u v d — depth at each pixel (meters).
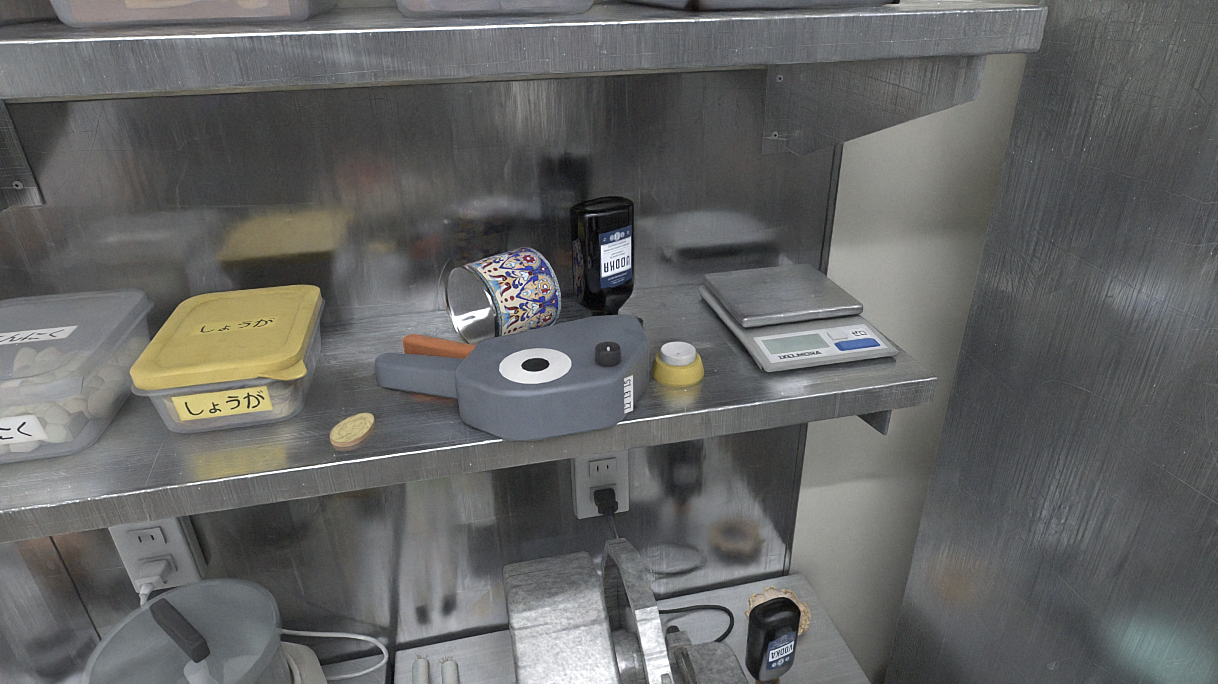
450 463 0.581
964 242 0.931
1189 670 0.581
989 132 0.868
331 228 0.743
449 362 0.619
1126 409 0.609
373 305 0.789
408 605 0.988
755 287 0.775
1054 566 0.709
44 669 0.901
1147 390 0.588
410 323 0.778
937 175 0.878
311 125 0.696
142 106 0.657
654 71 0.747
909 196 0.882
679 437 0.622
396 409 0.624
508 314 0.681
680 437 0.622
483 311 0.756
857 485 1.083
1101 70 0.595
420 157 0.732
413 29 0.411
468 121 0.727
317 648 0.985
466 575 0.988
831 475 1.062
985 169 0.890
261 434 0.594
